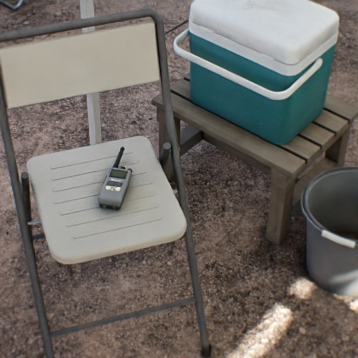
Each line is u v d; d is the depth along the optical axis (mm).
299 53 2201
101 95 3124
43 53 1970
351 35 3425
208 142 2785
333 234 2203
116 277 2446
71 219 1987
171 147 2125
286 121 2345
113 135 2945
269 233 2532
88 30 2305
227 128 2464
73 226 1969
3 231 2592
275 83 2275
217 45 2352
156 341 2266
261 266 2474
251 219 2623
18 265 2484
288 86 2261
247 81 2255
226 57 2353
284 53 2198
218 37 2331
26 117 3027
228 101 2445
